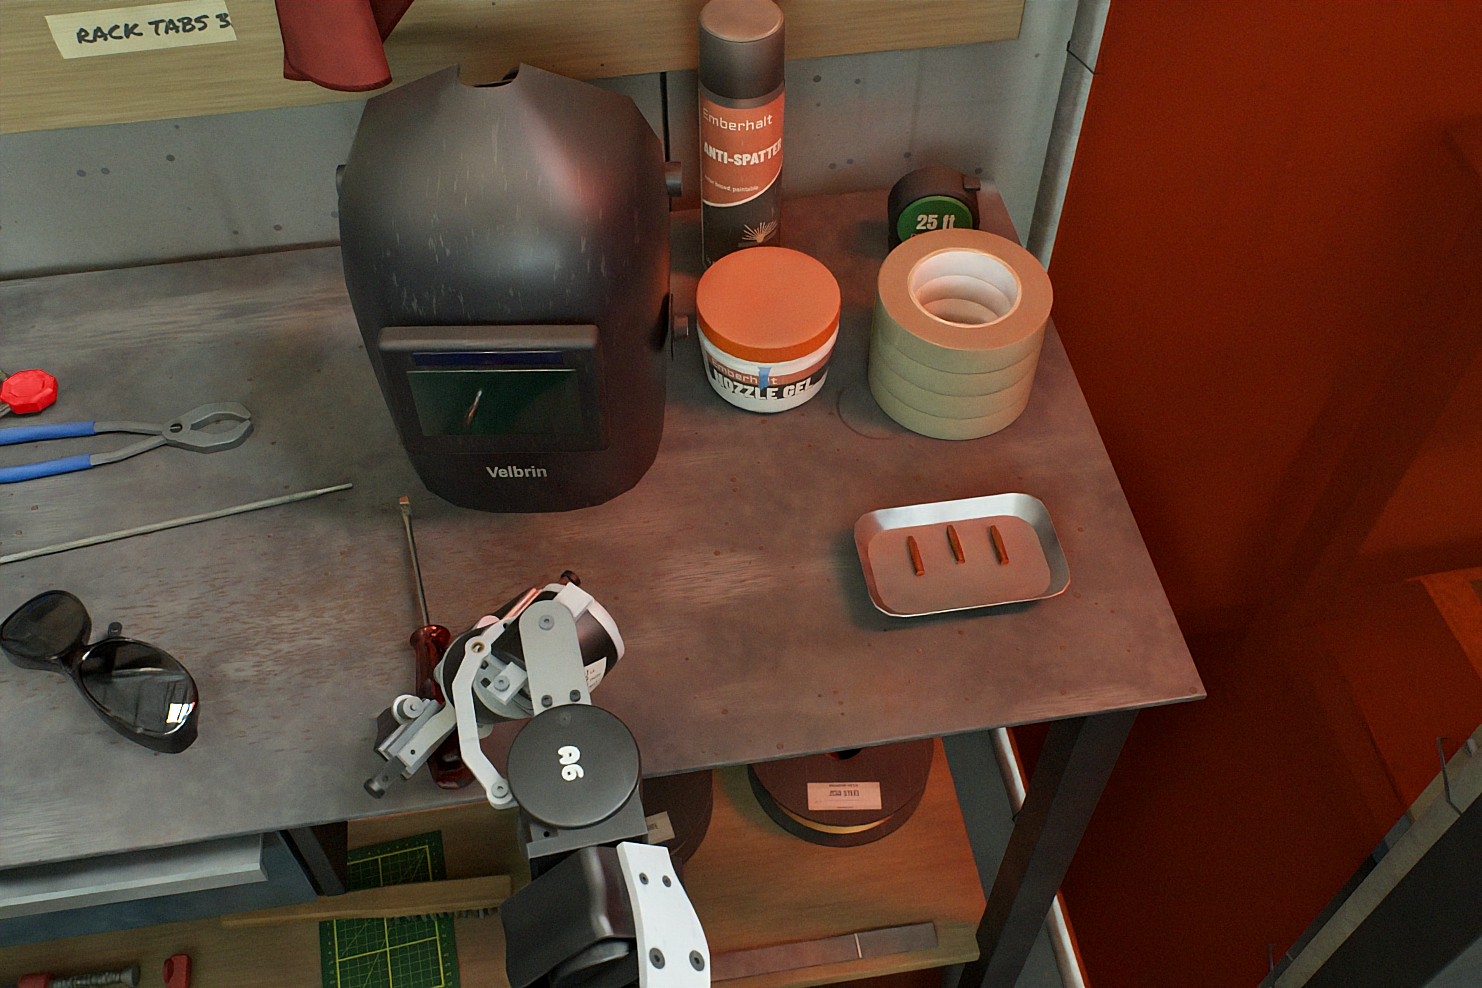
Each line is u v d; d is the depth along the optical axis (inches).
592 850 24.97
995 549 38.49
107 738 35.45
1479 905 27.11
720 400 42.52
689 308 44.97
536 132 33.27
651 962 24.13
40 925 38.13
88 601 38.01
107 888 34.85
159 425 41.49
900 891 56.70
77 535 39.39
